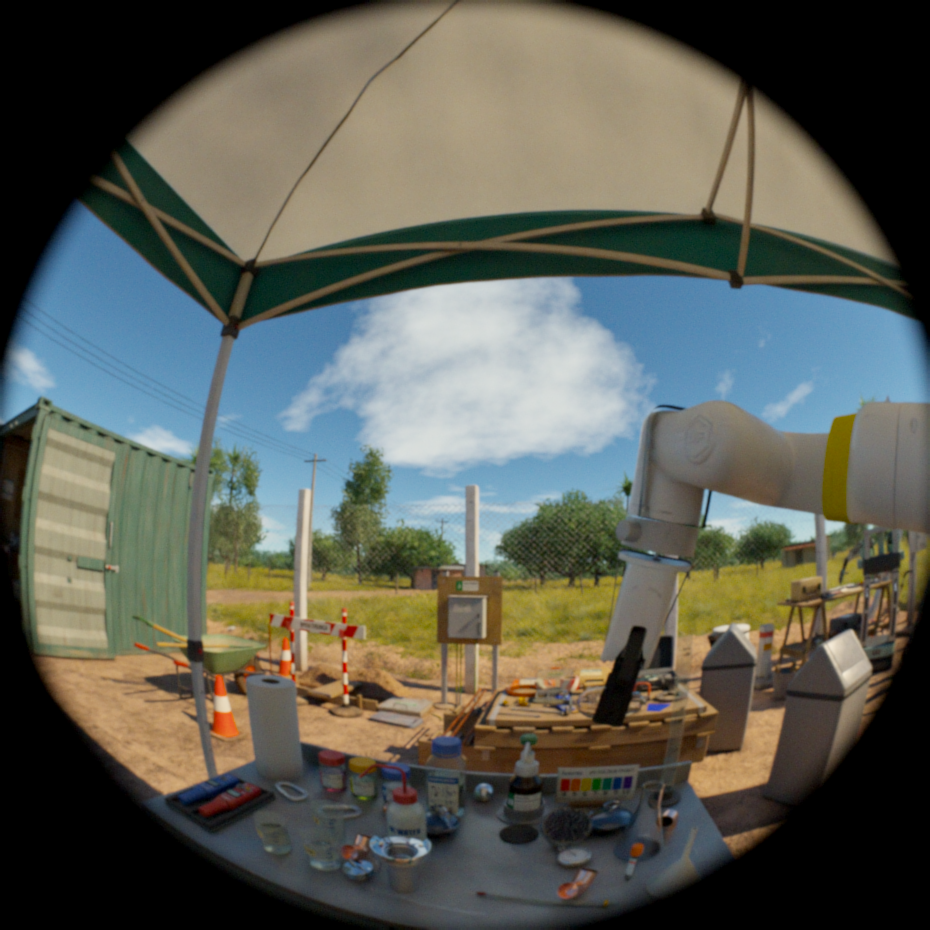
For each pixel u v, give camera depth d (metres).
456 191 1.084
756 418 0.304
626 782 0.617
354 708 3.223
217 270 1.131
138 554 3.767
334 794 0.651
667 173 0.932
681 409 0.382
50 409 2.517
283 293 1.227
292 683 0.780
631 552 0.424
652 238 1.021
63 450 2.675
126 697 2.145
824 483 0.249
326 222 1.173
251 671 3.238
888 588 2.627
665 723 1.645
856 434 0.186
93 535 2.981
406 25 0.644
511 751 1.800
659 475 0.371
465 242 1.074
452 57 0.747
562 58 0.717
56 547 2.477
